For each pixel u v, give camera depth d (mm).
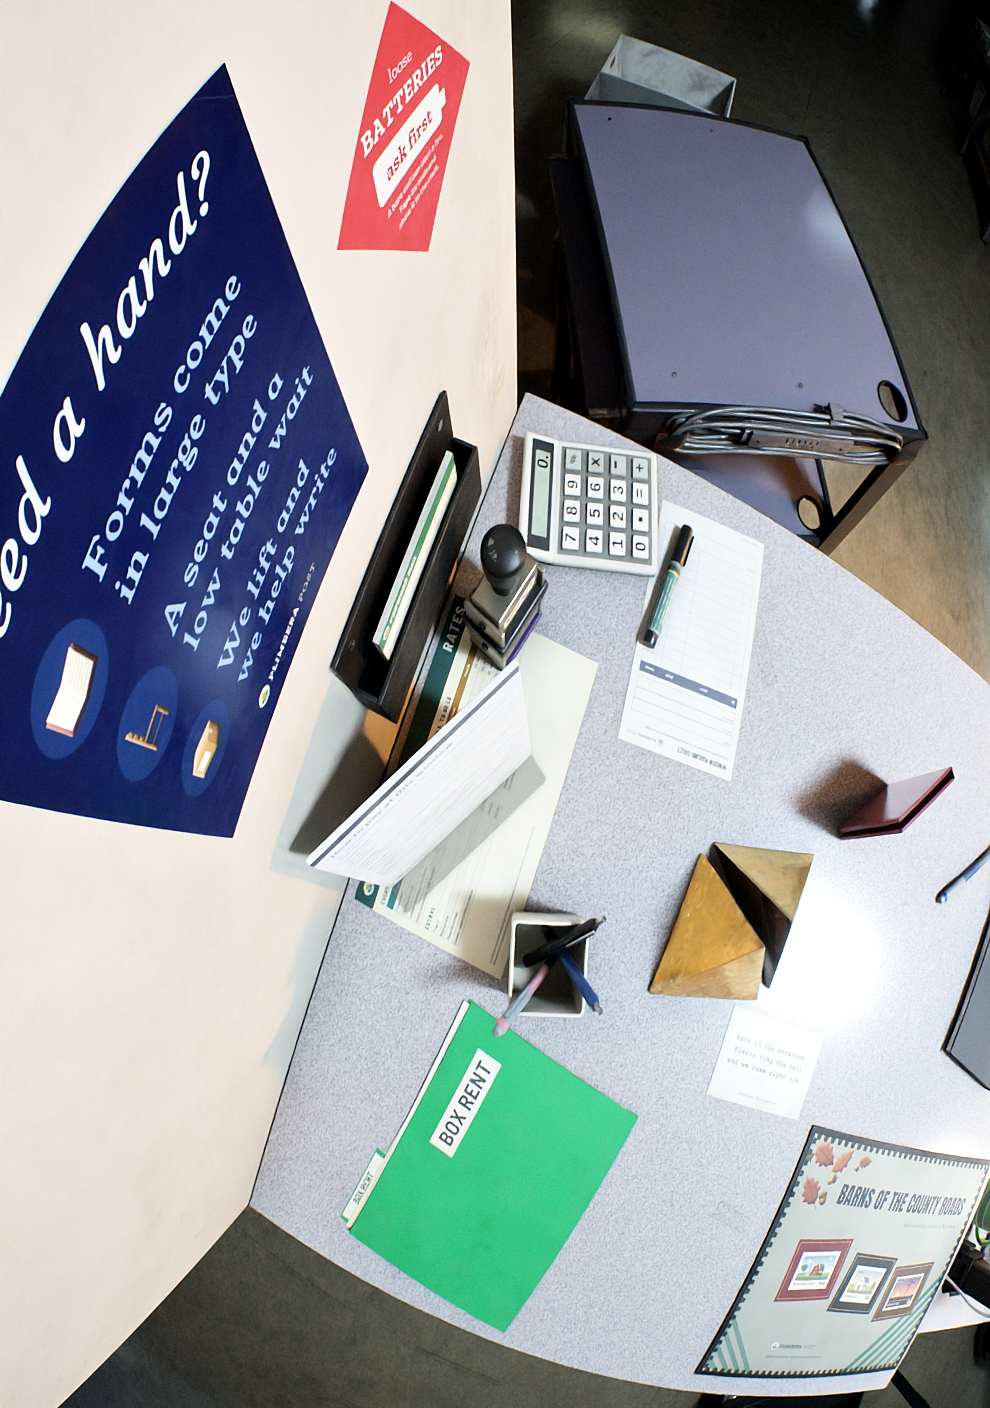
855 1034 599
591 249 938
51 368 127
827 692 665
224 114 144
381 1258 590
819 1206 562
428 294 372
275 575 313
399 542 476
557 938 576
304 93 176
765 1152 586
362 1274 586
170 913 299
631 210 847
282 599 330
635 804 659
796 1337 525
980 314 1996
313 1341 1501
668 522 706
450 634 697
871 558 1818
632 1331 556
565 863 654
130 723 224
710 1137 595
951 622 1767
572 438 729
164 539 213
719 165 866
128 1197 296
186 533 226
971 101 1975
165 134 126
